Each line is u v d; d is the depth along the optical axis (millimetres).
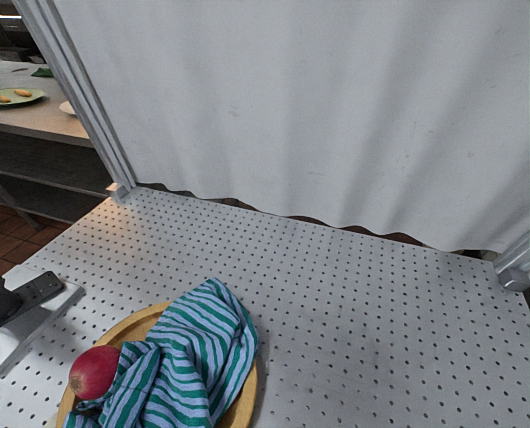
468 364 459
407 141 507
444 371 451
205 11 466
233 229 713
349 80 465
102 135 702
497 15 347
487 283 581
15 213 1870
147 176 857
